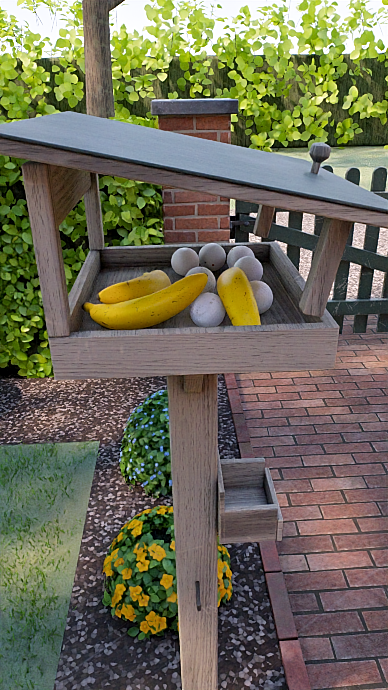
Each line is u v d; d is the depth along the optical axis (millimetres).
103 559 1599
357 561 1617
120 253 820
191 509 808
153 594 1334
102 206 2305
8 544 1656
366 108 12240
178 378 705
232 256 772
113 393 2481
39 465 2015
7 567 1574
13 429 2227
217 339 533
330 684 1283
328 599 1497
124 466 1924
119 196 2335
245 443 2089
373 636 1394
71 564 1589
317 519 1779
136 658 1318
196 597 854
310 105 11717
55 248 482
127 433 1884
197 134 2363
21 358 2576
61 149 414
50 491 1882
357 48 11320
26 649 1342
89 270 718
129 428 1861
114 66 11236
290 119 11726
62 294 502
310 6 10788
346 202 442
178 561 855
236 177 442
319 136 11768
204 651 960
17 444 2203
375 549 1659
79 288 652
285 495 1884
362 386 2565
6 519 1761
